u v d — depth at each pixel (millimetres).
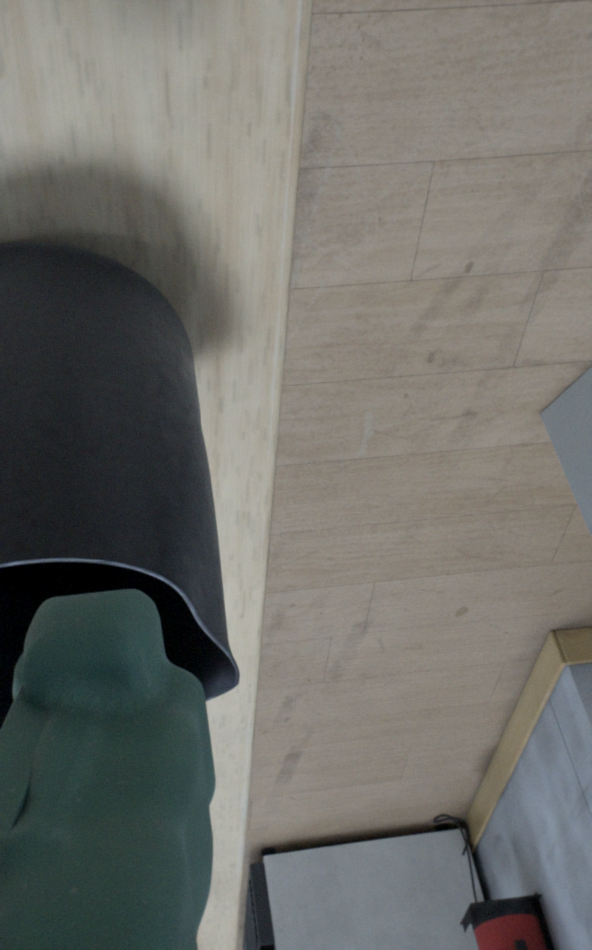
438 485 1867
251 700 451
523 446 1820
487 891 3005
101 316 235
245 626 405
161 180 248
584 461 1649
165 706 123
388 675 2380
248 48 227
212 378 300
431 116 1294
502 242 1464
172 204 253
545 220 1447
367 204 1377
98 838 101
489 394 1702
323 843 3082
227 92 234
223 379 301
